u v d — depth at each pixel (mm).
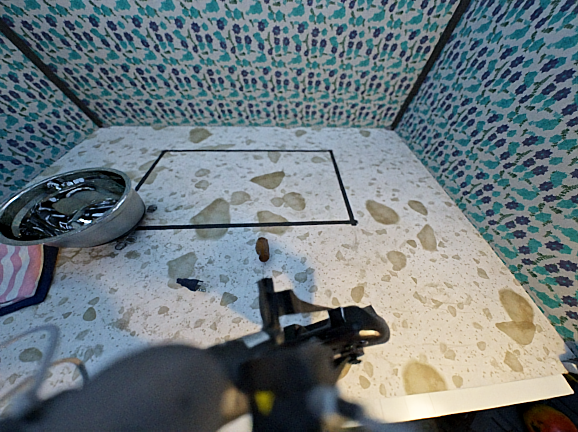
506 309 341
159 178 543
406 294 354
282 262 388
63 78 572
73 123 628
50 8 432
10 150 474
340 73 605
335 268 384
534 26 332
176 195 501
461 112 493
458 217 489
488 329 318
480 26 429
